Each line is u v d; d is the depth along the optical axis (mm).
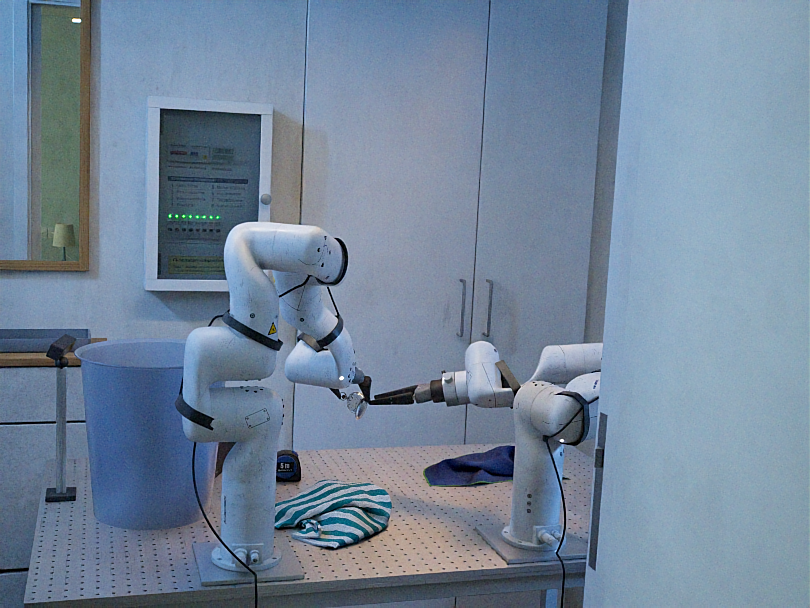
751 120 991
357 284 2897
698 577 1073
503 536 1983
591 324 3163
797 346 920
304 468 2415
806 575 904
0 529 2456
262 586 1743
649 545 1173
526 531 1953
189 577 1761
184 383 1742
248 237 1767
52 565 1783
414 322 2966
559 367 2159
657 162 1166
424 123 2889
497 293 3031
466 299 3004
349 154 2837
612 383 1354
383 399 2266
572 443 1889
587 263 3107
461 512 2161
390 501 2088
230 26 2711
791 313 929
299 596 1776
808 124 909
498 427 3095
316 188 2823
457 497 2258
